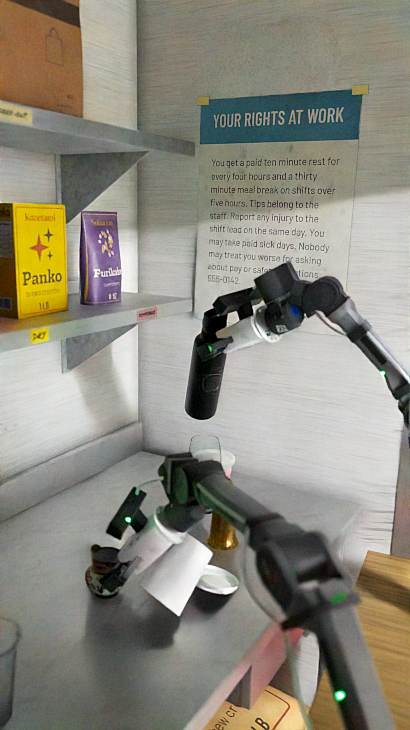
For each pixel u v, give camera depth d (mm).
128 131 1222
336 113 1417
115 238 1394
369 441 1530
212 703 926
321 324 1532
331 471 1598
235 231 1603
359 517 1541
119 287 1410
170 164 1665
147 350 1824
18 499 1465
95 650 1016
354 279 1471
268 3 1449
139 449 1872
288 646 728
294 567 753
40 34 1017
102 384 1721
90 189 1433
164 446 1861
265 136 1513
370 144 1394
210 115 1577
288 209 1518
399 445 1493
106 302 1374
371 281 1452
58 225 1217
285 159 1498
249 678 1115
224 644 1037
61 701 908
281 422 1644
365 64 1367
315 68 1423
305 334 1561
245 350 1658
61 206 1217
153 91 1648
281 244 1545
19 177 1371
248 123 1529
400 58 1329
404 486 1505
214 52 1540
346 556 1623
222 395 1722
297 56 1438
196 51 1564
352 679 677
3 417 1427
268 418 1662
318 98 1432
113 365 1752
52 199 1464
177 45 1587
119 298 1412
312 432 1604
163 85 1630
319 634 710
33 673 962
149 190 1714
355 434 1545
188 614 1113
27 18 991
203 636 1056
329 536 1399
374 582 1299
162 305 1407
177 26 1577
